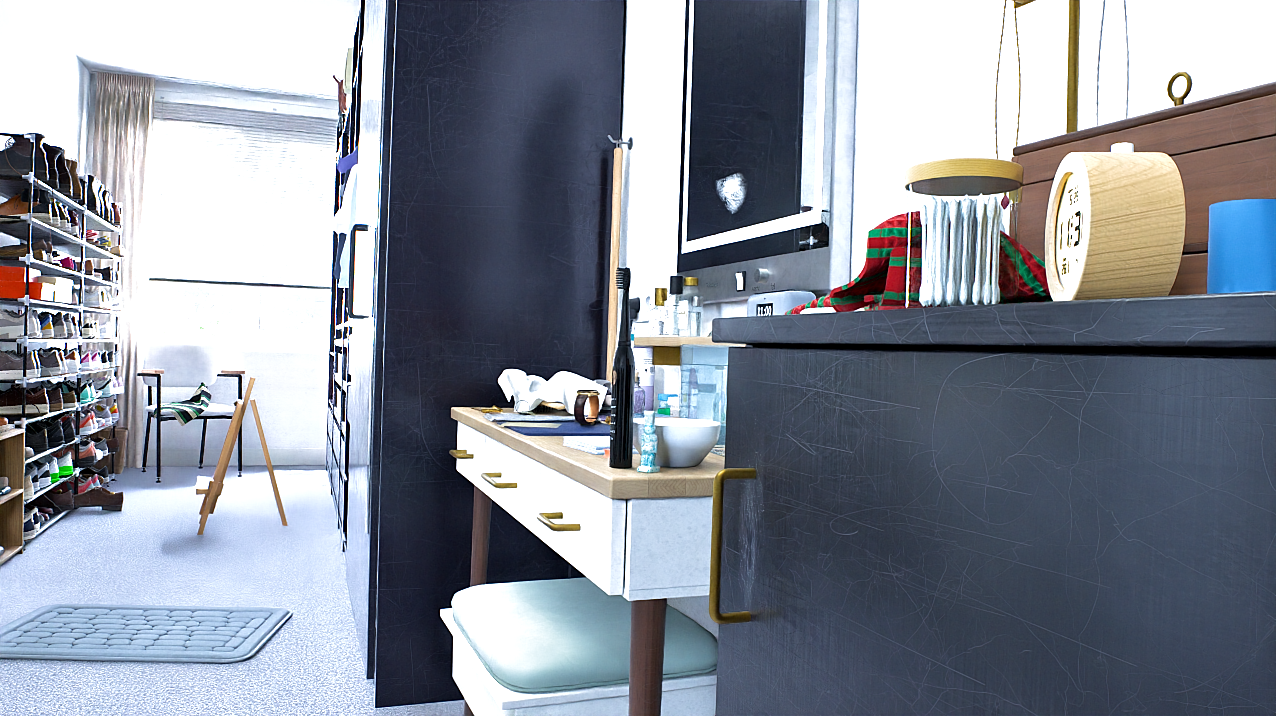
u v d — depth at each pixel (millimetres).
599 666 1254
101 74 5802
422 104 2198
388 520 2187
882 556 586
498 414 1765
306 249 6366
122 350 5805
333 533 4168
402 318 2191
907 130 1260
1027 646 466
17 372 3602
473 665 1349
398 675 2201
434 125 2209
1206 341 365
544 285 2313
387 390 2181
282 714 2122
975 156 1130
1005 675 480
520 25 2278
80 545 3719
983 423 503
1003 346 514
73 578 3213
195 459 6162
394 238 2181
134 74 5869
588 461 1123
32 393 4033
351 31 4997
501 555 2286
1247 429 359
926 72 1224
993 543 493
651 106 2200
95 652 2424
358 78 3792
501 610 1425
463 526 2251
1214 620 370
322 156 6390
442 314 2224
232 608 2884
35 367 3652
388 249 2176
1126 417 414
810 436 673
